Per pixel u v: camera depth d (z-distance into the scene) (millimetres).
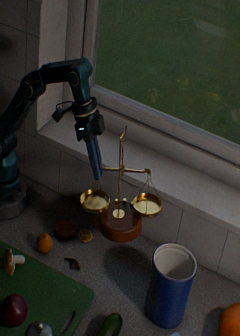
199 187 1527
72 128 1669
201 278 1493
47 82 1297
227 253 1470
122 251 1530
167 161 1606
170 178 1539
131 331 1311
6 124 1413
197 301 1422
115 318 1265
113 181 1561
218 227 1448
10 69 1573
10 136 1477
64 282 1388
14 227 1537
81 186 1633
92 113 1225
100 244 1539
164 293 1273
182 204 1470
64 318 1296
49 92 1632
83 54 1640
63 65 1253
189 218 1483
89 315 1330
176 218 1506
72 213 1626
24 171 1729
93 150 1265
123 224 1324
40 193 1677
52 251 1486
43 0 1428
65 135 1631
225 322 1265
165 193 1483
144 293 1417
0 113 1671
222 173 1559
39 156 1666
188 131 1577
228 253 1469
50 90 1635
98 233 1574
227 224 1425
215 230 1457
